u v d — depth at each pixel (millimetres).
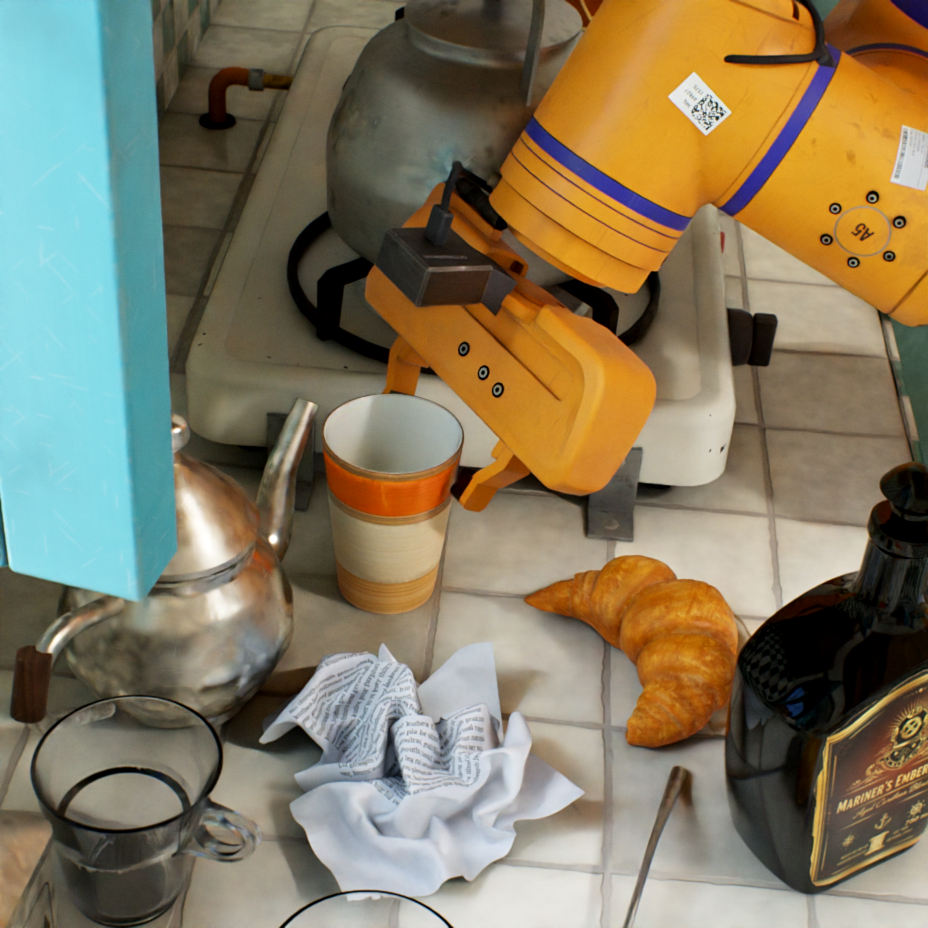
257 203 1212
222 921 803
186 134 1463
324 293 1059
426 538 953
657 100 849
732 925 820
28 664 785
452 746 859
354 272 1067
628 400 881
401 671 864
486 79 1006
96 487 499
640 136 855
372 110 1029
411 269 860
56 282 461
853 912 831
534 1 964
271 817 856
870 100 857
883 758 789
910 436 1164
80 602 851
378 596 974
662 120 852
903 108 863
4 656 936
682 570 1034
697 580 1027
